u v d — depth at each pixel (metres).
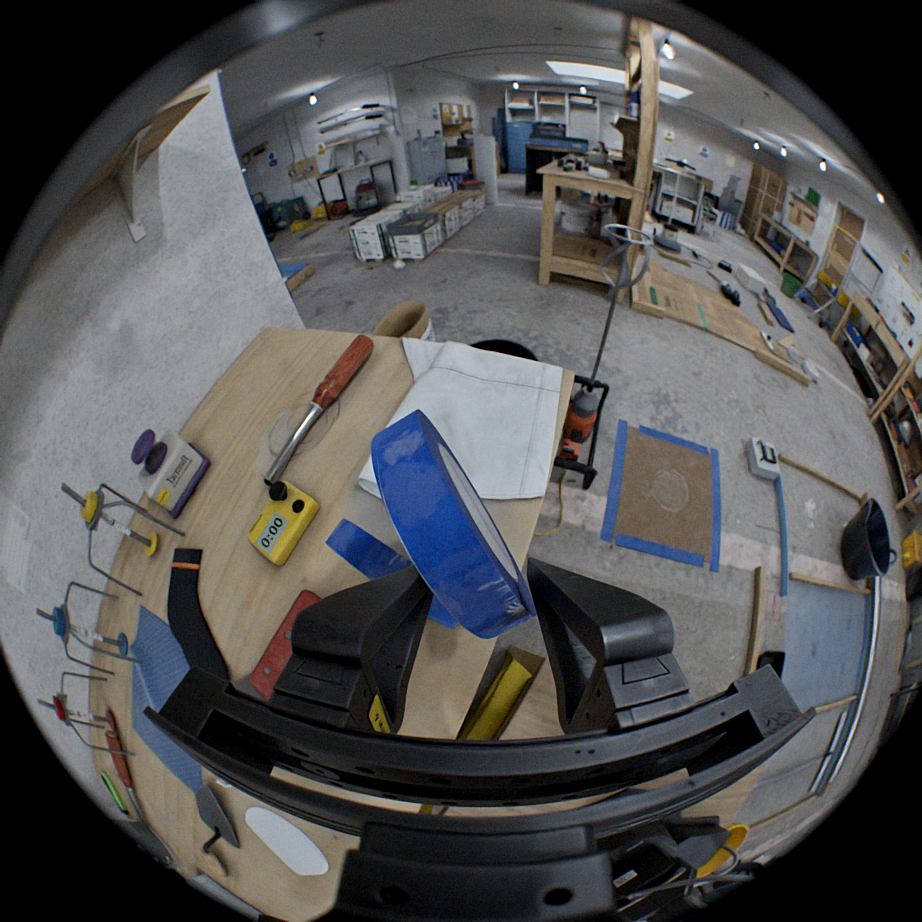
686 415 1.340
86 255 0.124
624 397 1.416
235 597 0.285
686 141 2.858
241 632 0.263
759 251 3.166
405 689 0.089
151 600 0.273
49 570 0.141
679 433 1.289
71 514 0.211
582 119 3.480
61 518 0.187
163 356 0.363
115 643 0.206
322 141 2.817
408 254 2.269
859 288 1.194
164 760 0.134
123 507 0.331
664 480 1.174
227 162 0.277
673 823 0.140
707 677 0.745
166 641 0.244
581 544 1.081
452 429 0.373
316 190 3.693
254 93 0.967
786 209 2.342
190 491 0.354
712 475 1.159
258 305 0.535
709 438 1.262
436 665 0.250
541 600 0.114
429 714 0.225
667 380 1.465
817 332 1.860
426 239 2.190
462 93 3.098
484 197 3.037
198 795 0.110
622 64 1.040
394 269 2.292
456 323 1.787
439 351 0.443
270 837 0.110
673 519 1.084
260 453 0.388
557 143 2.653
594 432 1.301
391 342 0.482
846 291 1.509
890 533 0.685
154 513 0.349
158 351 0.349
